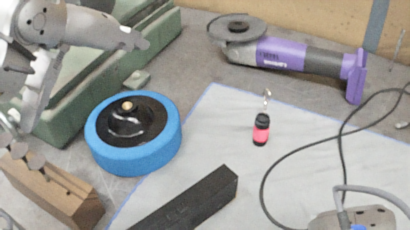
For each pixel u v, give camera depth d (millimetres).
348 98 563
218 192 378
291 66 590
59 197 358
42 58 281
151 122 464
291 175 454
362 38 703
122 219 404
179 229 363
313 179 448
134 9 608
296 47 577
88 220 376
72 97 479
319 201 420
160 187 436
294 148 492
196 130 518
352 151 484
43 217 400
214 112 553
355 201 416
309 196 427
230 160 477
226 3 817
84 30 284
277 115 546
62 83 493
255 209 415
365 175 449
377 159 470
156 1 668
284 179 450
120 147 434
